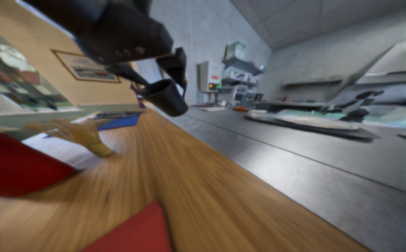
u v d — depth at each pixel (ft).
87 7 0.207
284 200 0.335
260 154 0.599
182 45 3.049
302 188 0.376
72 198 0.342
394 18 3.674
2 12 2.637
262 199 0.338
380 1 3.266
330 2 3.301
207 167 0.493
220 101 3.610
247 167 0.488
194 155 0.594
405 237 0.244
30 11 2.840
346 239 0.243
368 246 0.230
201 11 2.891
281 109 7.853
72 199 0.338
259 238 0.245
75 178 0.426
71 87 4.036
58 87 3.836
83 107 4.565
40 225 0.270
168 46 0.281
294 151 0.638
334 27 4.476
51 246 0.232
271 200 0.335
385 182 0.406
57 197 0.345
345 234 0.254
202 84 4.095
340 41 4.703
